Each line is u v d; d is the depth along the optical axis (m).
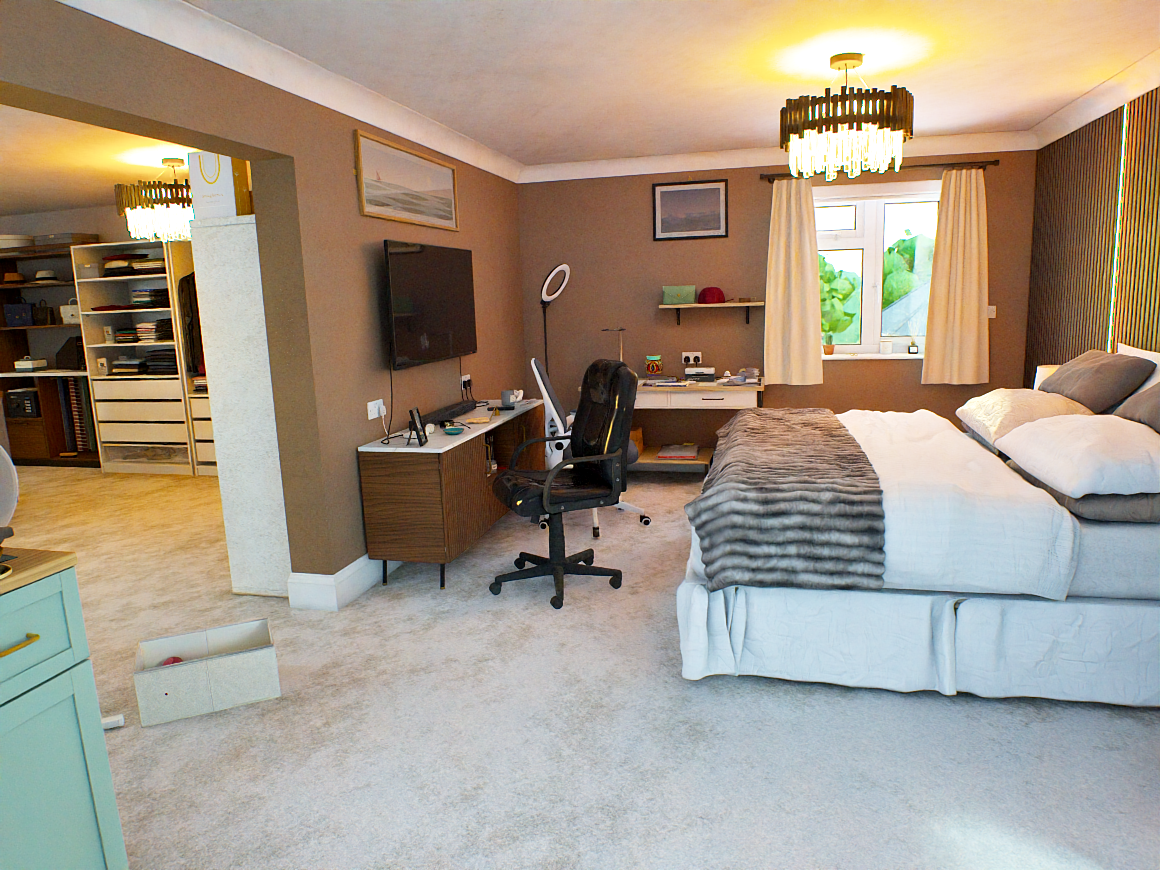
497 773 2.301
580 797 2.176
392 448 3.670
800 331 5.619
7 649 1.451
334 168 3.524
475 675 2.915
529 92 3.777
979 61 3.436
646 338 6.010
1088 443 2.570
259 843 2.019
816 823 2.027
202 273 3.524
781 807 2.098
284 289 3.347
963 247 5.234
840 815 2.054
